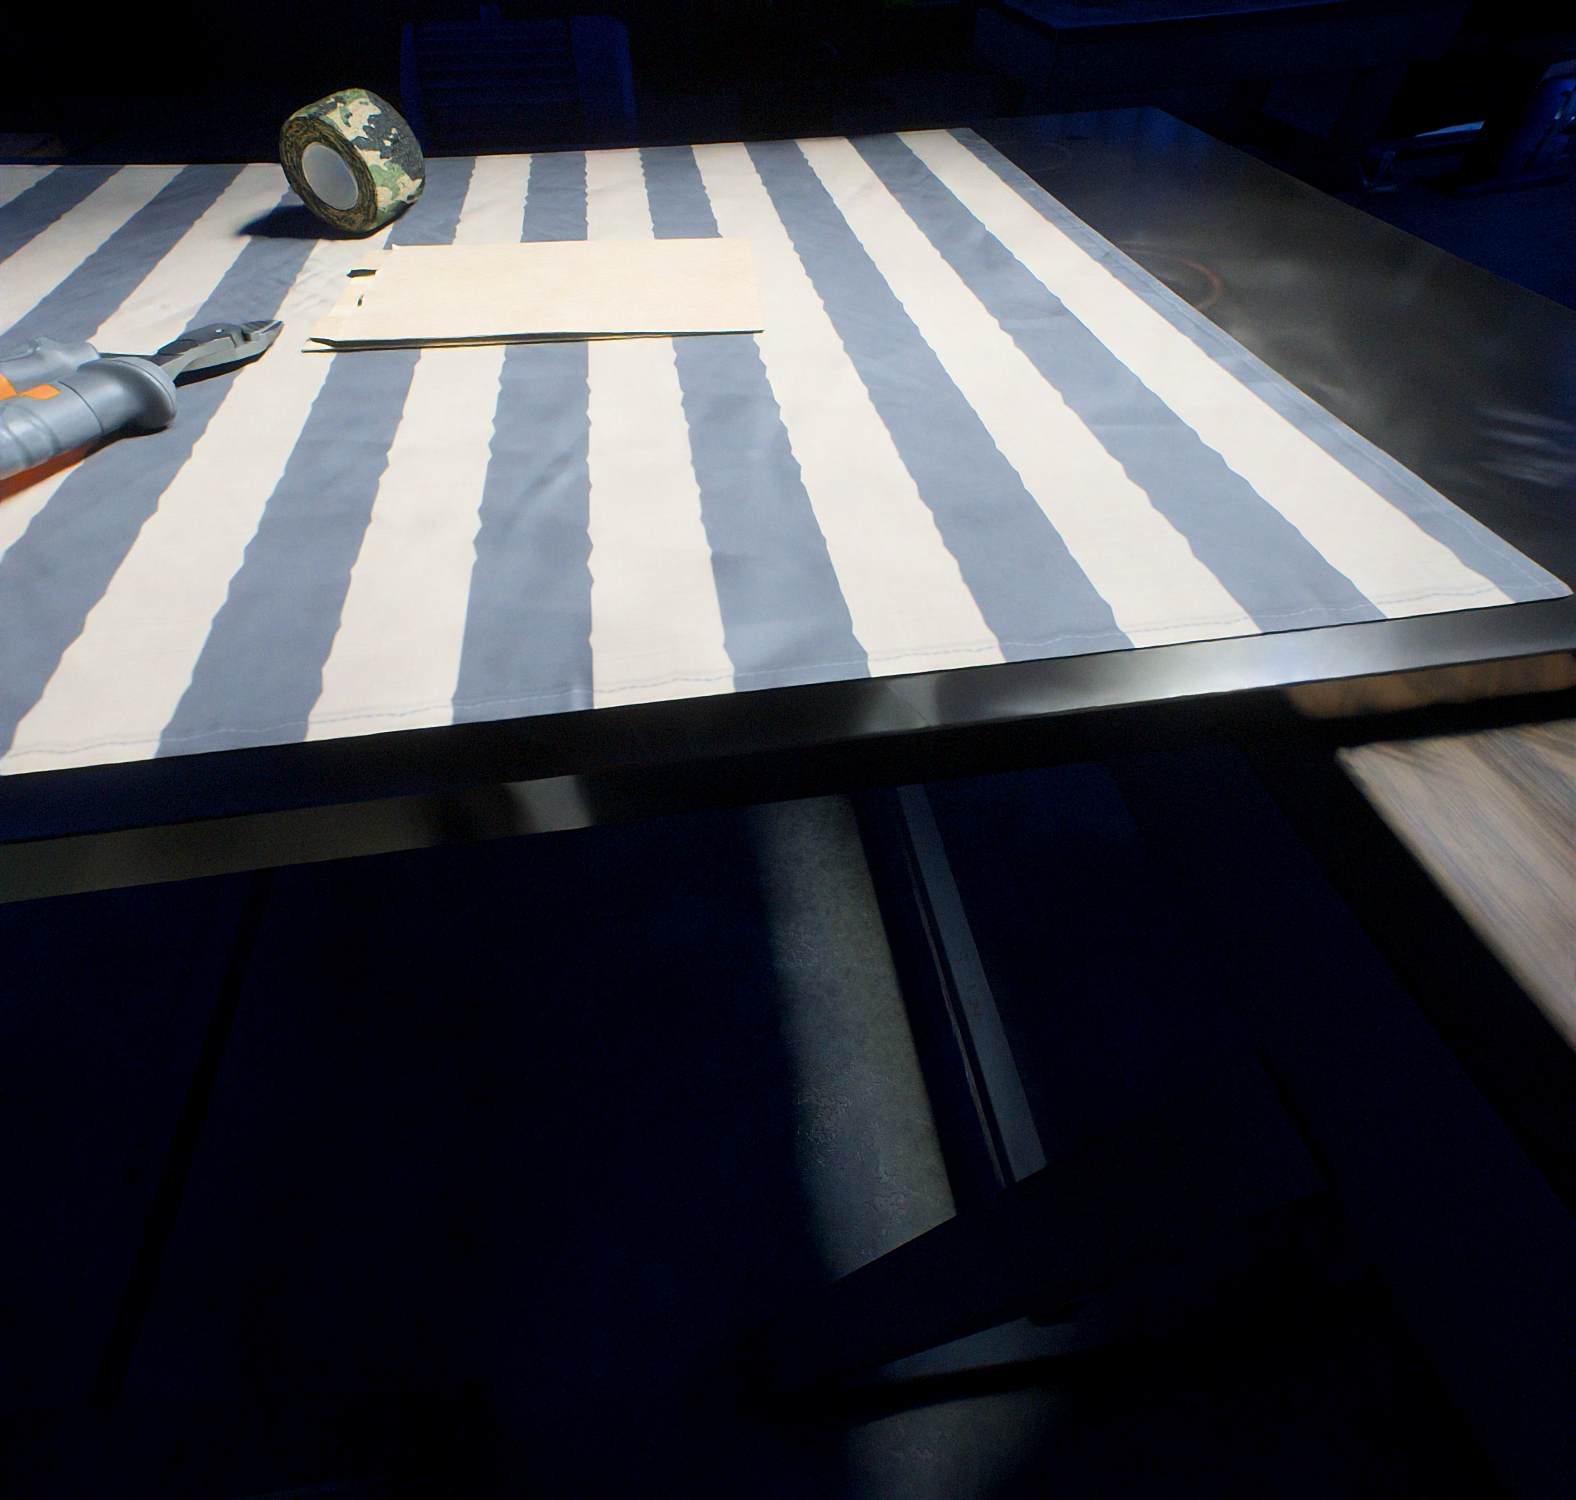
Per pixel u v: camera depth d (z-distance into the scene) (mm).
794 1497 594
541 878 938
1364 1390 633
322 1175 736
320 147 437
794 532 263
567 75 2018
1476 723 237
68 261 426
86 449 304
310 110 417
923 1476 600
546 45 2004
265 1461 480
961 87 3494
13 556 260
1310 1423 620
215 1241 705
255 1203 723
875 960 866
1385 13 2045
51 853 193
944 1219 706
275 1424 491
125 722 212
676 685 218
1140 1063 791
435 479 288
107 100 3384
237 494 283
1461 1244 216
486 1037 816
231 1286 684
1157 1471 602
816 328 367
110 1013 840
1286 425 304
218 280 413
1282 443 295
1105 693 215
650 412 318
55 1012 842
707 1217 709
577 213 477
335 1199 723
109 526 270
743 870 941
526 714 212
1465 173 2448
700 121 3205
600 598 243
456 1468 575
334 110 421
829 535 262
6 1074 803
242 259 431
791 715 211
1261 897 275
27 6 3443
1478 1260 212
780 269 415
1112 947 871
